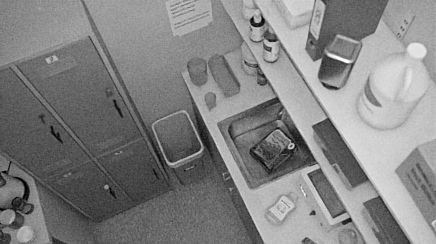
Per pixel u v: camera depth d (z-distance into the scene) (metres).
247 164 2.316
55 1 1.502
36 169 2.020
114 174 2.416
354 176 1.463
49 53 1.435
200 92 2.341
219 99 2.313
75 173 2.212
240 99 2.304
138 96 2.441
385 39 1.416
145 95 2.463
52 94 1.617
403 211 1.163
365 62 1.382
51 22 1.460
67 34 1.432
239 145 2.369
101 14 1.814
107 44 1.981
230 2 1.962
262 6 1.515
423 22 1.287
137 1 1.838
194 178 2.993
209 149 2.900
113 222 2.970
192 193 3.022
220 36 2.293
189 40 2.210
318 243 1.928
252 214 2.023
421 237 1.130
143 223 2.952
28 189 2.132
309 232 1.967
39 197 2.138
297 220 1.995
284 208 1.966
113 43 1.992
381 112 1.191
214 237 2.875
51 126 1.778
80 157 2.099
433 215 1.098
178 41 2.180
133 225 2.950
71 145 1.973
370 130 1.276
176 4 1.949
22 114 1.641
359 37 1.405
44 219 2.078
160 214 2.971
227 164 2.143
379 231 1.382
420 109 1.295
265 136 2.313
